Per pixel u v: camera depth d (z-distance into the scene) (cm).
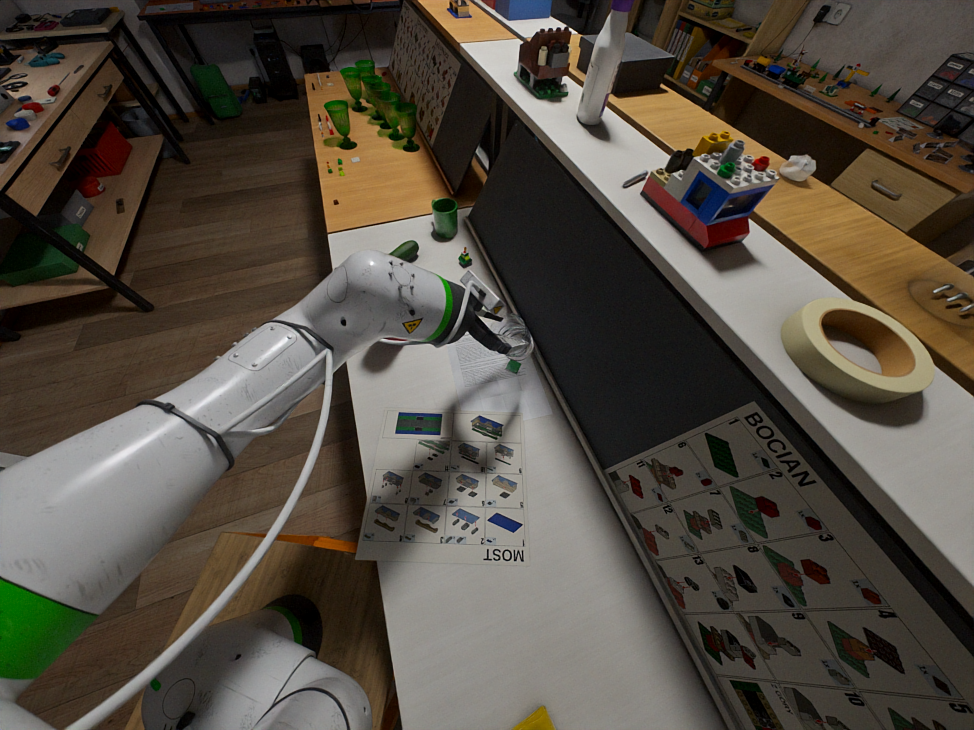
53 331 168.6
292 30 318.7
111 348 163.9
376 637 61.3
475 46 74.3
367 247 100.7
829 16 192.2
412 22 150.4
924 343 30.7
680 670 49.7
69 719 94.3
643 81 60.9
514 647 50.8
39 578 18.7
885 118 164.0
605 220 64.1
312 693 36.3
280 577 65.9
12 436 138.6
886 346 28.7
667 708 47.4
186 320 174.6
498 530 59.5
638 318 58.4
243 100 326.1
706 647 49.0
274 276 193.9
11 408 145.4
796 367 28.7
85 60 181.3
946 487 23.3
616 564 57.1
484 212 99.9
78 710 95.3
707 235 35.6
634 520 58.8
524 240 84.4
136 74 238.8
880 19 175.4
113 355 161.7
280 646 45.5
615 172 45.8
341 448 139.5
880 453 24.6
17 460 86.5
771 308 32.4
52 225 174.7
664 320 54.5
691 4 239.4
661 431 54.9
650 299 56.5
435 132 129.2
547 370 76.1
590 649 50.8
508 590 54.7
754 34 212.4
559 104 57.9
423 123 139.2
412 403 72.8
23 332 167.8
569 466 66.1
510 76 64.7
